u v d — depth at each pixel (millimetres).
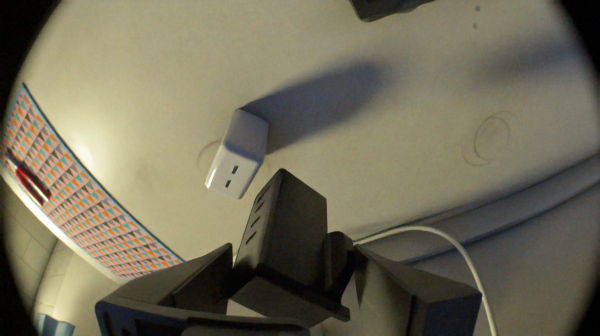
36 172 258
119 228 338
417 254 314
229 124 207
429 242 317
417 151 255
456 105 218
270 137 243
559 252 227
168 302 67
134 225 331
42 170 256
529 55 173
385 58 193
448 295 68
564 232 237
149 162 259
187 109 220
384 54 191
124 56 178
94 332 440
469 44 178
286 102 220
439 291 72
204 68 196
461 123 231
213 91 210
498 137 240
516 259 258
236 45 185
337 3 164
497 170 272
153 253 381
